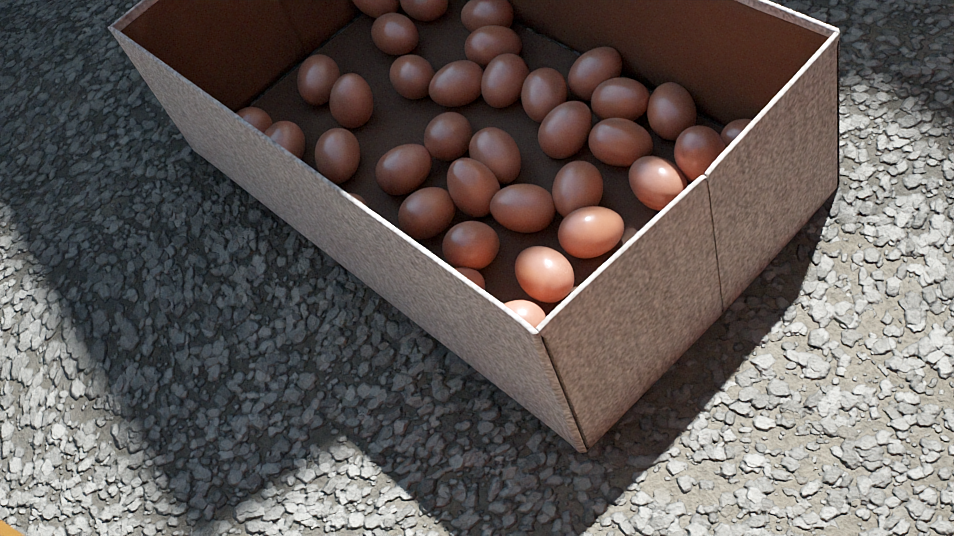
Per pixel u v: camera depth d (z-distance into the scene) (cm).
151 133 116.1
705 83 94.0
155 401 95.1
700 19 87.7
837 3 102.1
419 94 106.2
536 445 83.4
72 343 101.5
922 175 88.6
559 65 106.3
